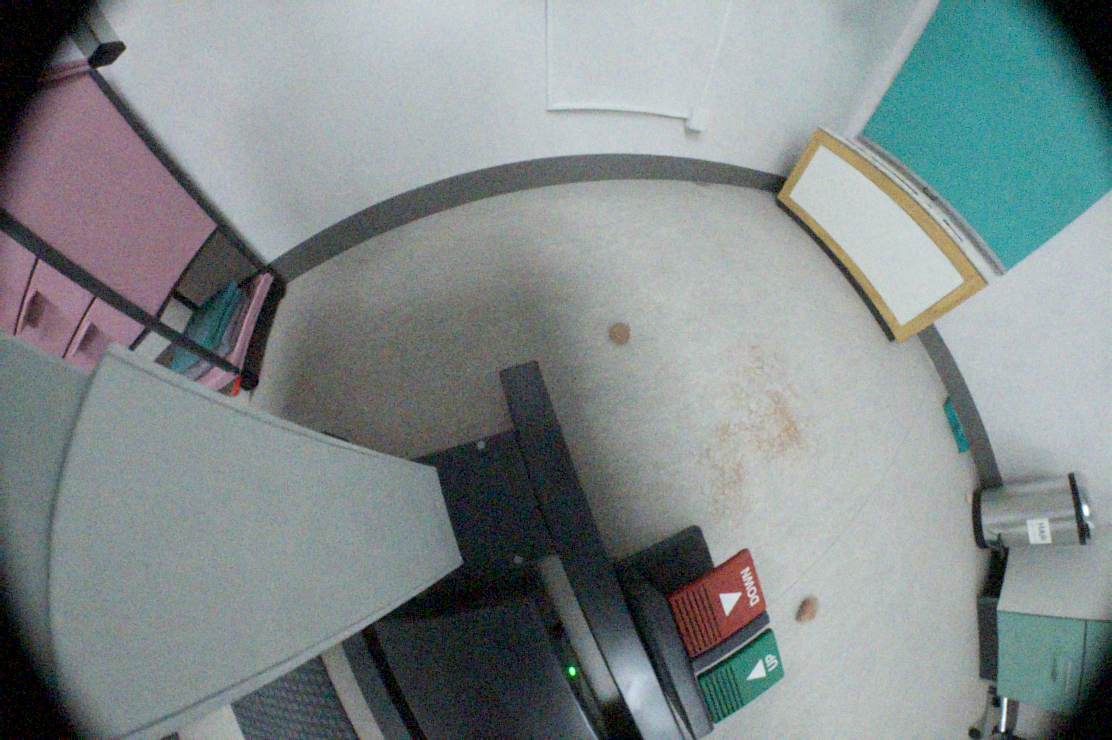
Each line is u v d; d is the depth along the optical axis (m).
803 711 0.164
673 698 0.159
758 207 0.831
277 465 0.086
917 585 0.230
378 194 0.541
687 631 0.193
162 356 0.345
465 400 0.445
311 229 0.503
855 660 0.192
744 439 0.429
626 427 0.436
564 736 0.140
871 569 0.287
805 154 0.599
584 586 0.268
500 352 0.485
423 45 0.250
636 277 0.575
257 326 0.510
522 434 0.346
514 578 0.331
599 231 0.643
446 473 0.320
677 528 0.368
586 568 0.278
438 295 0.540
